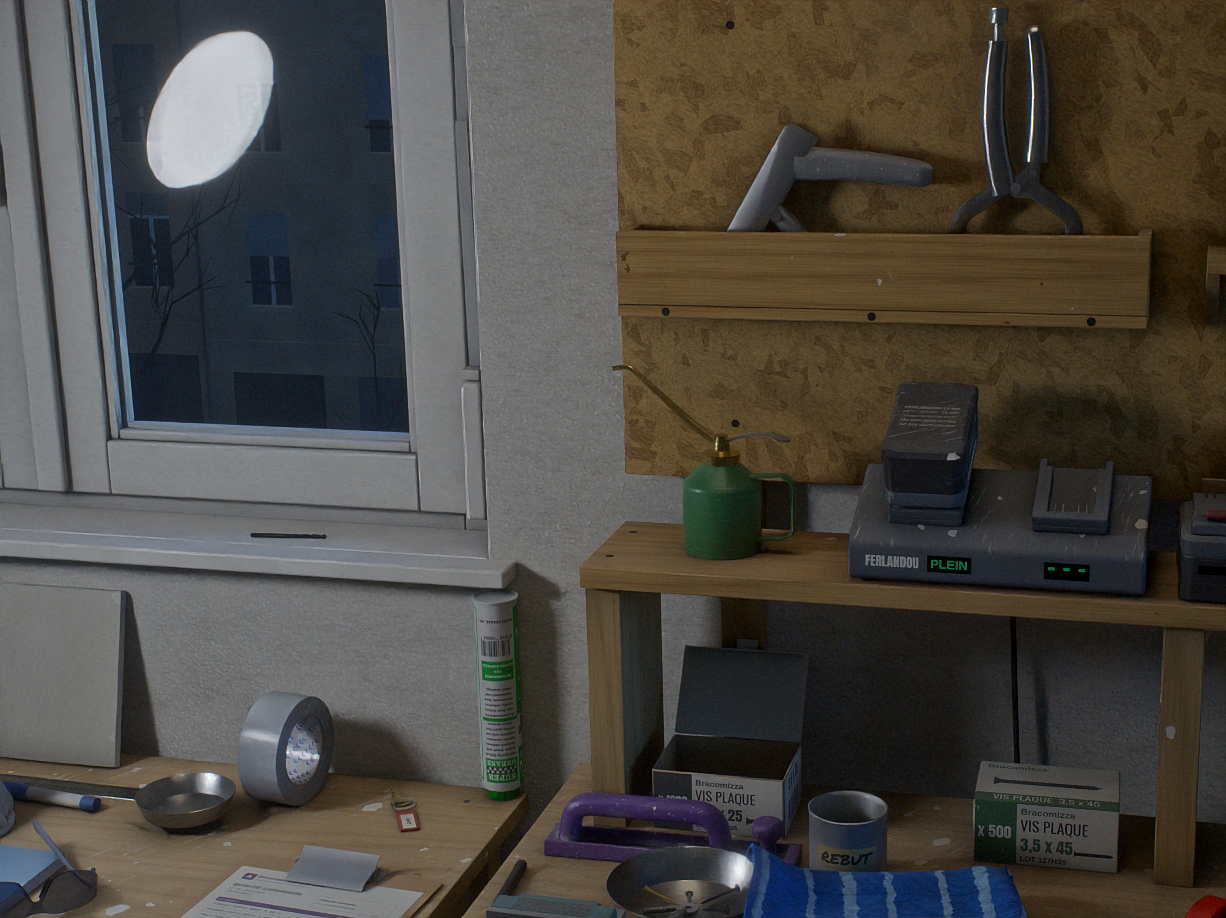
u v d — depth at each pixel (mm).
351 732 2304
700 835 1944
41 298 2356
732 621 2098
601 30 2013
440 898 1996
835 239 1888
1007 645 2051
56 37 2283
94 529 2355
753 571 1902
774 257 1910
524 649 2213
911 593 1841
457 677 2246
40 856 2091
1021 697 2060
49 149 2321
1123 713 2033
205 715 2356
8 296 2387
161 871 2075
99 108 2323
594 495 2142
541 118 2054
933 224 1918
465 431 2175
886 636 2086
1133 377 1900
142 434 2393
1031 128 1845
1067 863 1888
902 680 2093
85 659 2347
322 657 2290
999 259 1849
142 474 2395
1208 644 1991
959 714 2084
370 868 2032
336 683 2294
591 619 1955
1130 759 2043
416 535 2292
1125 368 1900
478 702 2203
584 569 1931
